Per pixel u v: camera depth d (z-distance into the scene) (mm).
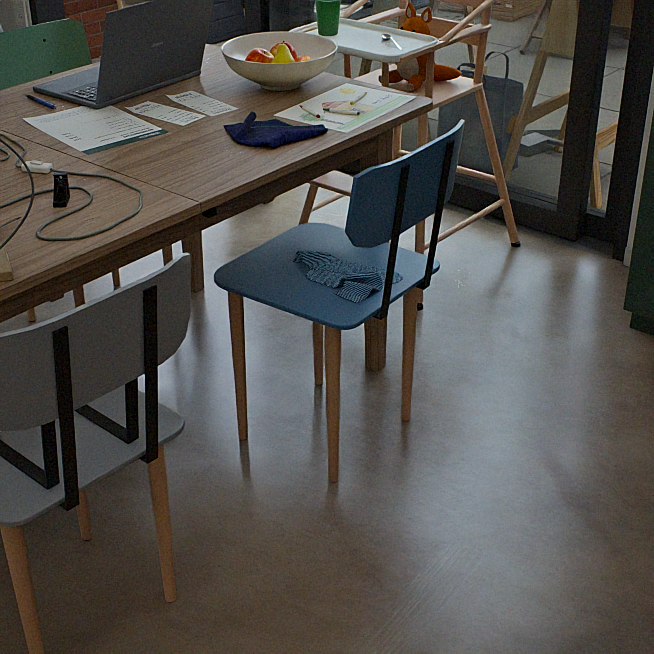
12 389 1570
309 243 2587
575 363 2959
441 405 2787
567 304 3249
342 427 2706
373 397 2822
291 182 2377
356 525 2383
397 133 3634
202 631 2114
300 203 3923
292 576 2245
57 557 2301
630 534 2350
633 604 2167
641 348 3024
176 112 2528
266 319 3185
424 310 3224
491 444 2639
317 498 2465
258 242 3641
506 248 3586
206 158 2271
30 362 1561
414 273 2447
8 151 2317
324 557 2294
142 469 2564
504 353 3007
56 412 1642
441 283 3373
